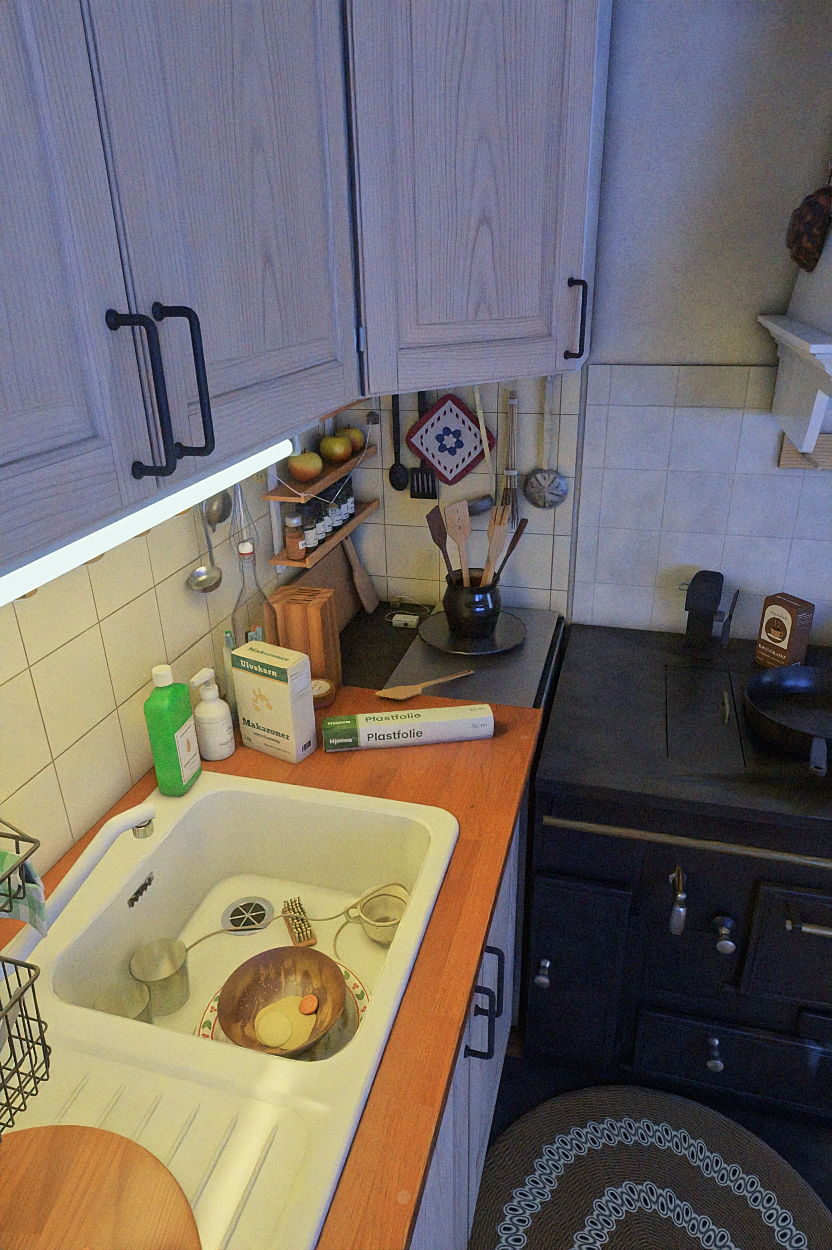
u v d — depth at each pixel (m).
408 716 1.422
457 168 1.247
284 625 1.619
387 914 1.253
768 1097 1.648
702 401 1.799
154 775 1.354
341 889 1.314
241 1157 0.764
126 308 0.681
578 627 2.079
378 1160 0.762
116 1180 0.728
